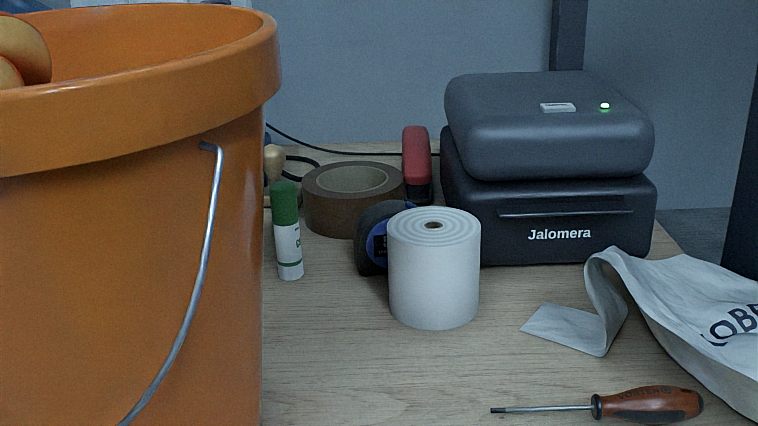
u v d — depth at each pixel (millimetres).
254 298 418
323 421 488
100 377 342
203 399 391
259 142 386
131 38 488
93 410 350
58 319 318
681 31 982
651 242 715
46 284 307
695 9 969
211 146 322
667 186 1084
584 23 925
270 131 1039
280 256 661
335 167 812
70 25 480
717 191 1089
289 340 580
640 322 584
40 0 952
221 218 356
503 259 666
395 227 587
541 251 662
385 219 648
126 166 300
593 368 530
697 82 1014
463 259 564
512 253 663
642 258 685
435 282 566
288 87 1011
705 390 500
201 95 306
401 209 653
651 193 640
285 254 658
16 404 341
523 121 626
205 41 469
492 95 696
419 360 549
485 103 671
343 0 960
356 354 559
